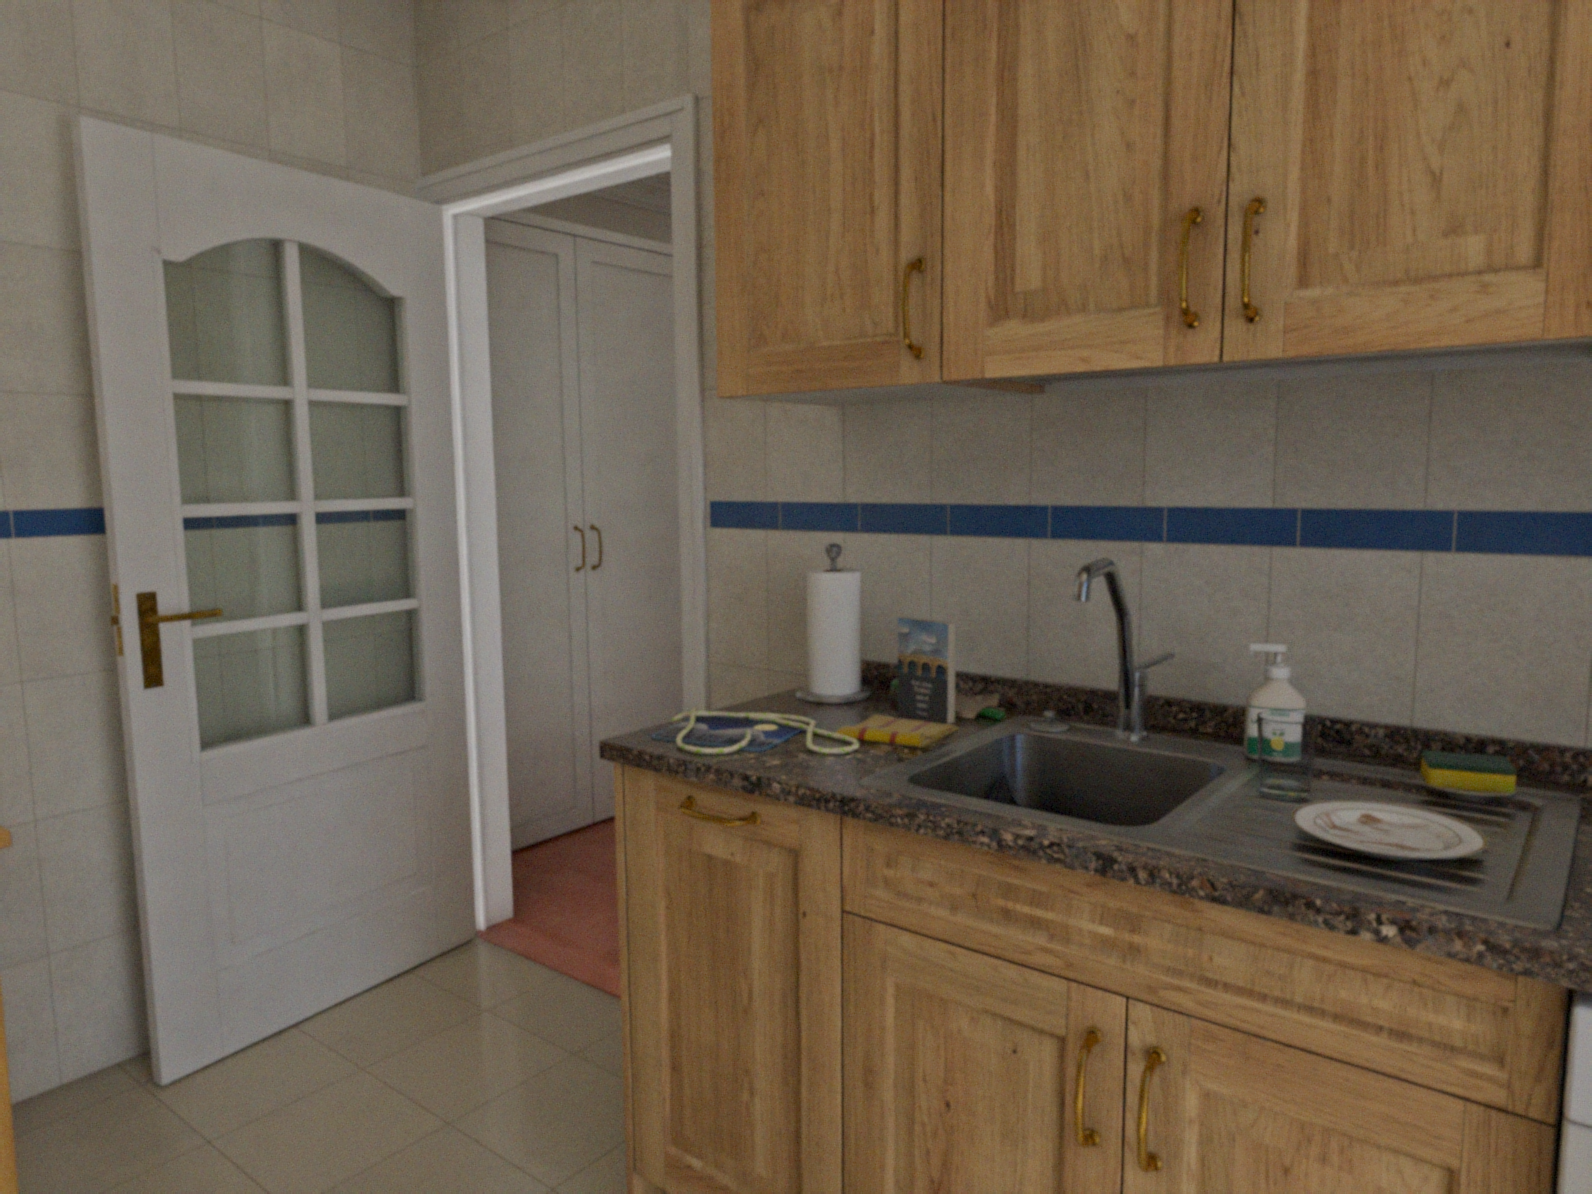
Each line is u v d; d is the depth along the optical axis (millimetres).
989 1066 1338
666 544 4241
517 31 2577
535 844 3831
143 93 2341
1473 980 997
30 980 2283
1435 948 987
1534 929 973
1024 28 1446
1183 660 1727
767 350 1776
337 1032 2552
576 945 3008
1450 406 1465
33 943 2283
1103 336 1419
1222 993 1145
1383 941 1014
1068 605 1841
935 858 1357
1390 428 1512
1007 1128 1331
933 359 1582
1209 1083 1164
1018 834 1245
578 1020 2596
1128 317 1396
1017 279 1488
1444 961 1010
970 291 1533
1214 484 1670
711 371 2298
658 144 2325
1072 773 1672
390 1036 2531
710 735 1708
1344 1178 1087
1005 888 1305
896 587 2057
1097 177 1404
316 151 2649
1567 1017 999
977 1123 1358
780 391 1766
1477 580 1465
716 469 2317
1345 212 1230
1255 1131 1141
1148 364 1386
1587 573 1389
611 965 2884
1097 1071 1245
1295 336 1274
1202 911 1150
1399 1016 1042
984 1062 1342
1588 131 1086
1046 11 1425
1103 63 1385
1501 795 1364
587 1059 2423
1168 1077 1192
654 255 4078
